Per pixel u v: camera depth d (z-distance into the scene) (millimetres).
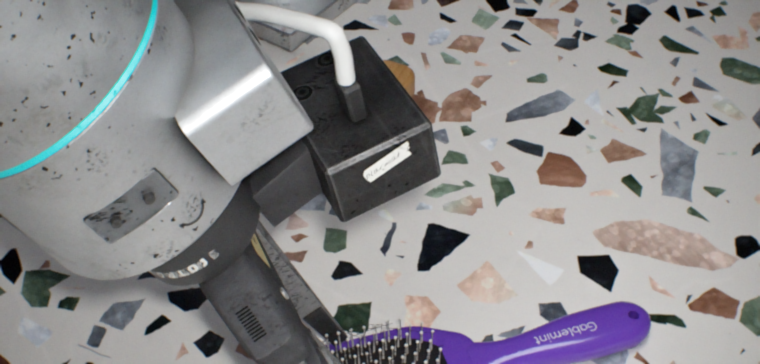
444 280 622
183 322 600
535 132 718
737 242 639
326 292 616
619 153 701
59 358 580
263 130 332
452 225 655
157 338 592
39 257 639
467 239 646
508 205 667
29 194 309
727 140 710
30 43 271
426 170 404
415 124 389
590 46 792
